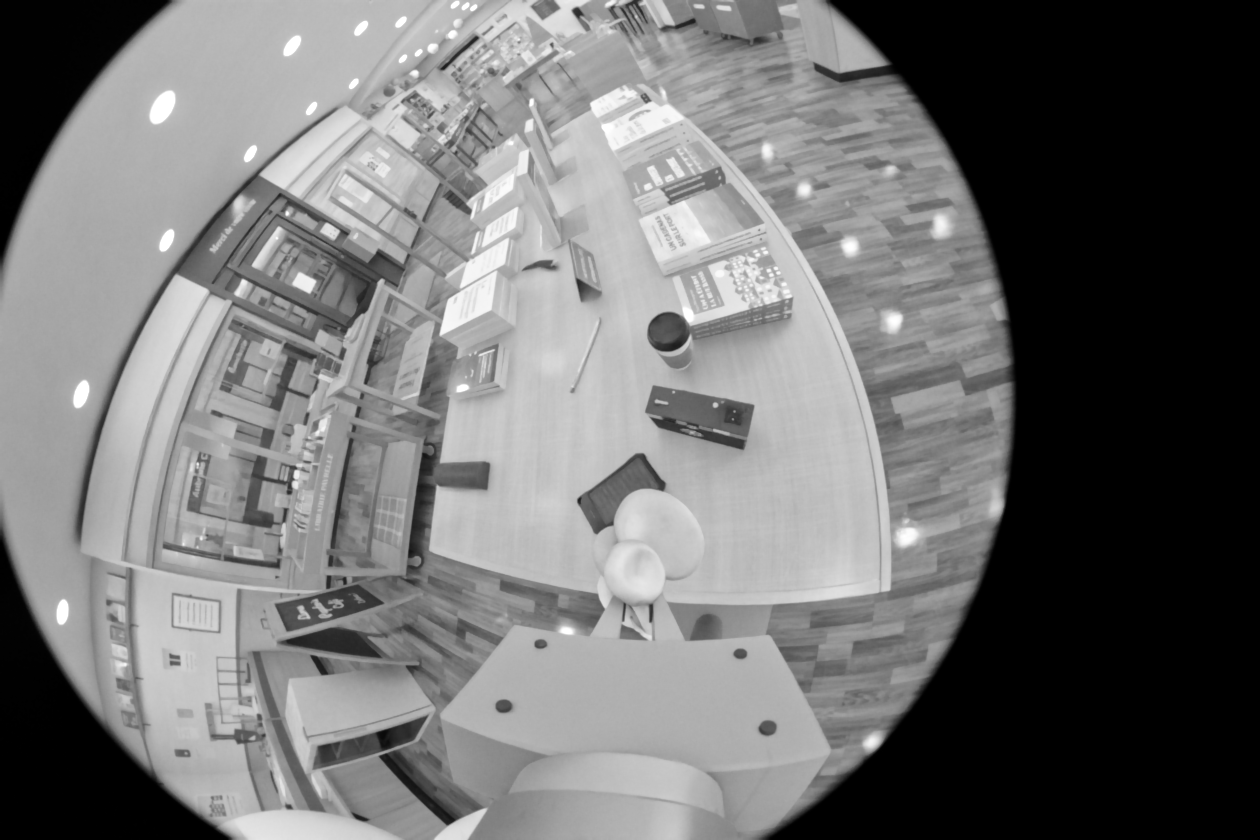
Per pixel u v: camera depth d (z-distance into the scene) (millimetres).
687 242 445
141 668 963
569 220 768
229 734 1301
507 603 1318
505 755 56
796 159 873
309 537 1294
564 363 612
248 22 551
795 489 266
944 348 332
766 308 325
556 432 568
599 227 675
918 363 425
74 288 600
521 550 523
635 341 514
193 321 2065
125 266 1063
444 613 1552
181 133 863
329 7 993
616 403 502
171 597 1612
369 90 3858
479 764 59
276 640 970
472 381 733
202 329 2484
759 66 1051
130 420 1465
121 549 1143
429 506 1990
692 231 443
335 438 1536
